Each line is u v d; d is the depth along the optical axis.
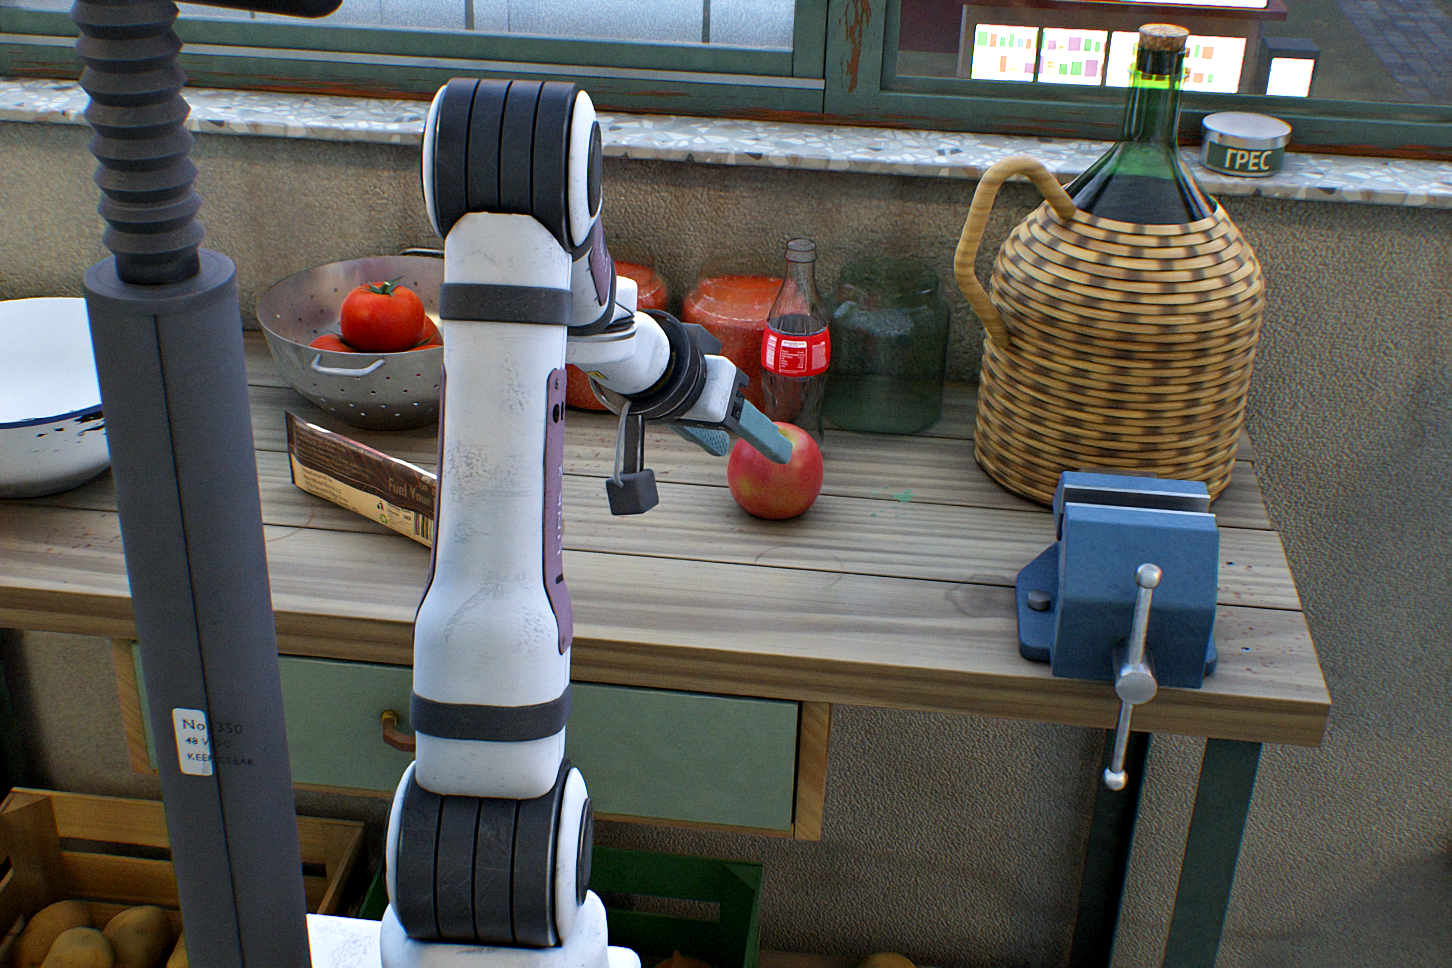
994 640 1.165
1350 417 1.498
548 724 0.752
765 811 1.206
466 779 0.755
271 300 1.429
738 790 1.201
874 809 1.759
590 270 0.915
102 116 0.592
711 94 1.481
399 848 0.757
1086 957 1.779
